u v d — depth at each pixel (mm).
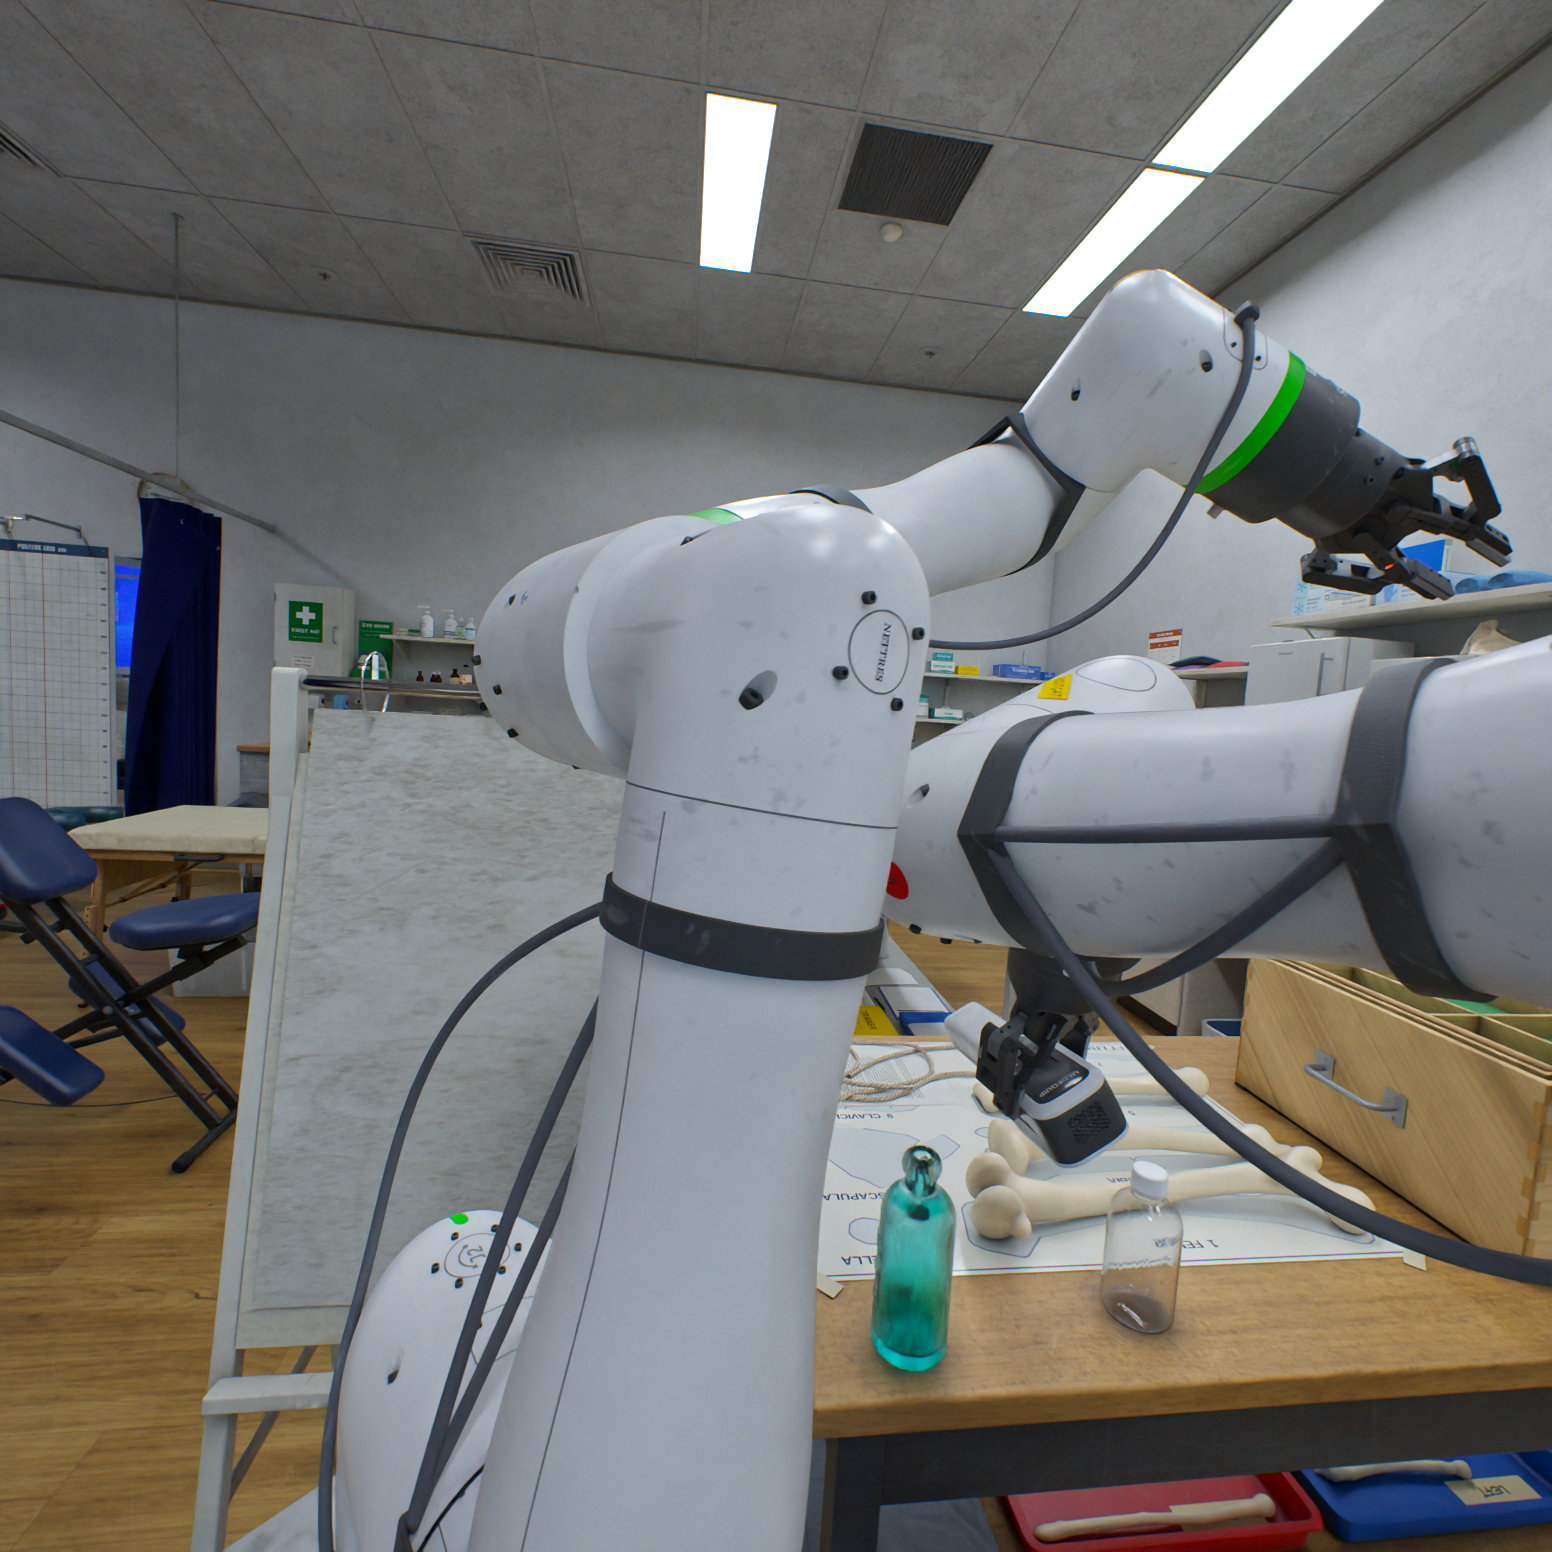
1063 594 5512
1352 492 547
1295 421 521
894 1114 1008
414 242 4019
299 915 790
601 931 831
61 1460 1279
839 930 256
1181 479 572
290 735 800
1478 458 526
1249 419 519
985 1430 641
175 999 3089
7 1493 1224
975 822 308
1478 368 2658
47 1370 1440
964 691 5673
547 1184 798
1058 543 636
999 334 4594
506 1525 252
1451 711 198
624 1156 254
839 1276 714
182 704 4028
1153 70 2690
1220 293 3998
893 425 5428
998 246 3746
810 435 5358
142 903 4313
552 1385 253
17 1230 1788
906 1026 2650
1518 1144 771
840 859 252
